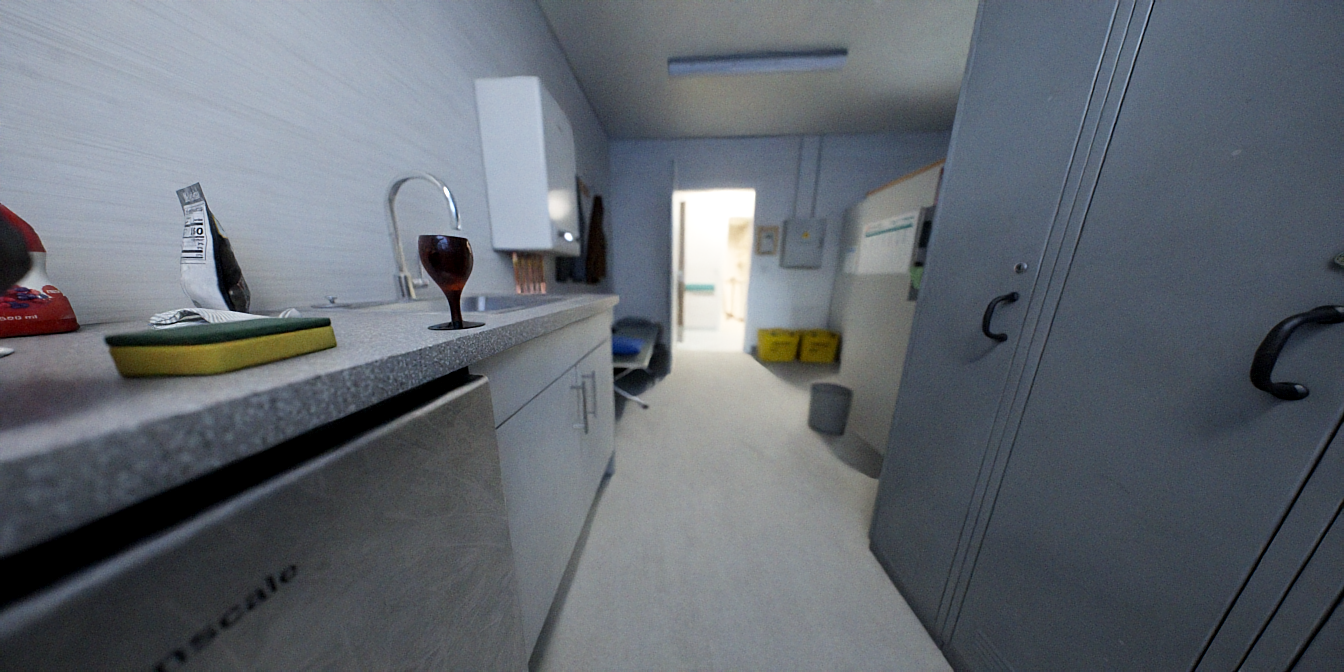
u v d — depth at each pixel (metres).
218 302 0.467
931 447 0.784
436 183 0.761
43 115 0.396
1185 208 0.396
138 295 0.469
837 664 0.729
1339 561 0.299
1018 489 0.582
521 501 0.574
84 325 0.416
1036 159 0.565
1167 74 0.413
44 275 0.351
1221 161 0.370
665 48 2.008
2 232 0.140
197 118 0.521
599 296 1.124
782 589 0.904
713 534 1.096
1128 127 0.448
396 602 0.280
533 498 0.622
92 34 0.428
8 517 0.116
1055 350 0.530
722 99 2.577
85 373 0.215
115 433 0.138
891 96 2.519
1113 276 0.461
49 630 0.124
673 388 2.543
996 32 0.643
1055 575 0.523
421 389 0.372
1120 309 0.452
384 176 0.849
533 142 1.219
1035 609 0.550
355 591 0.243
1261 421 0.341
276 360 0.247
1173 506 0.400
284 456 0.219
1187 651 0.387
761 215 3.423
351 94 0.761
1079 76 0.506
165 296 0.493
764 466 1.495
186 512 0.167
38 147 0.394
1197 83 0.389
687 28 1.846
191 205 0.469
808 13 1.737
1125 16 0.454
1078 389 0.498
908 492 0.858
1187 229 0.394
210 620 0.168
